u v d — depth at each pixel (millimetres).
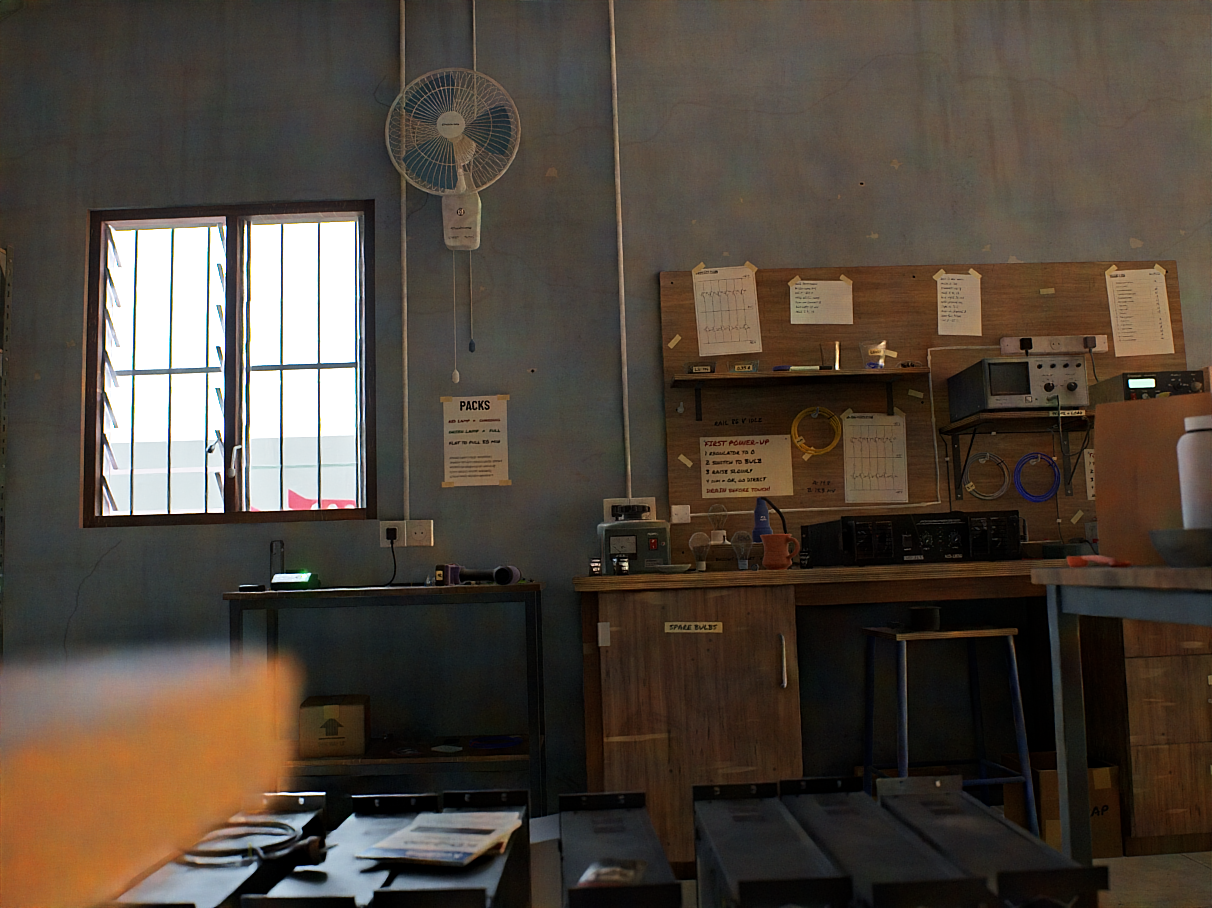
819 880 1179
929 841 1418
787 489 3588
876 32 3785
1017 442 3614
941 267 3676
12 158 3711
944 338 3650
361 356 3723
